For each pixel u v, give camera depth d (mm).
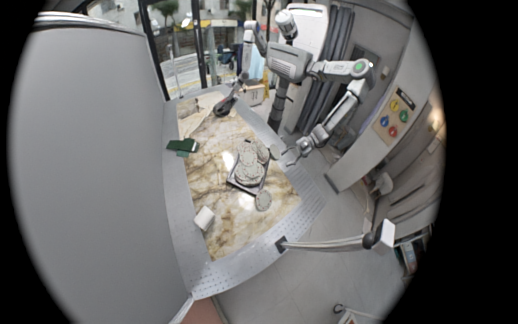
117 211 173
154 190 431
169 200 508
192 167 634
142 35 551
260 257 338
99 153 165
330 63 352
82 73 99
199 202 507
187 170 621
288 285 540
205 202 507
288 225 413
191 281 275
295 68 579
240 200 509
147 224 278
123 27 253
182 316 119
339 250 97
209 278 289
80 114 108
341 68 276
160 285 163
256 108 2314
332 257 568
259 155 587
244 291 576
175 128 867
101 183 150
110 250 98
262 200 477
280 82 810
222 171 613
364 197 829
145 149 464
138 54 500
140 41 528
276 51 653
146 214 298
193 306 268
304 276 554
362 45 560
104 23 119
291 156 651
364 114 984
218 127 843
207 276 295
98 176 146
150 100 686
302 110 1474
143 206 301
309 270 578
